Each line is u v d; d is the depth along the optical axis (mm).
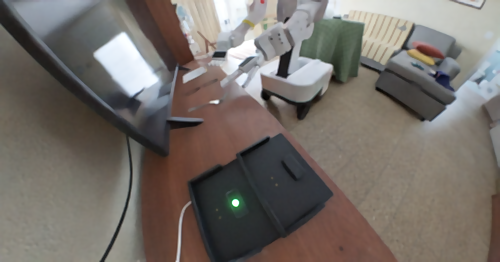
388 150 653
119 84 132
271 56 342
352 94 1099
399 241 305
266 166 220
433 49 518
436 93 473
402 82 743
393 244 311
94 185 131
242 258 117
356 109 959
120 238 124
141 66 223
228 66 2085
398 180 509
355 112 939
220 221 167
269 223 158
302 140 865
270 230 151
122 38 156
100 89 91
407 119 761
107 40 109
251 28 596
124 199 189
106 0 95
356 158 690
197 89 492
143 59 243
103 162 176
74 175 96
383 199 480
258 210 173
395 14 903
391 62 755
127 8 184
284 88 792
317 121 951
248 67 332
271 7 2852
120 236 127
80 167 114
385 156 635
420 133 637
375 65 1271
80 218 75
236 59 2288
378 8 1063
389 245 317
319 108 1040
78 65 58
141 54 237
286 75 778
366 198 520
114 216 141
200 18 2240
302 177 195
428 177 425
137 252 136
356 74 1149
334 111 989
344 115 941
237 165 231
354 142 766
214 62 509
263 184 200
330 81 1299
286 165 199
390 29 1007
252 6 526
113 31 126
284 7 521
